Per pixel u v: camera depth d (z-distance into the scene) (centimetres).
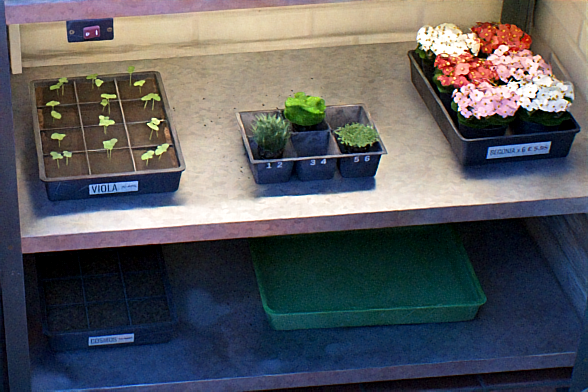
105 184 215.0
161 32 252.5
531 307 238.1
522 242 253.1
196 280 247.8
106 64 251.4
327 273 247.3
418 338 232.7
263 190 217.0
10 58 253.4
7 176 203.4
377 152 215.6
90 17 191.3
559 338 231.3
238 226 211.1
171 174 214.9
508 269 246.8
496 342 231.2
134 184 215.5
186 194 216.9
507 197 212.9
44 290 241.0
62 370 229.7
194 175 221.1
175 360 230.6
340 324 234.8
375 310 232.0
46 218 213.1
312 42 255.5
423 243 253.4
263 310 240.3
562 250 249.7
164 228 210.4
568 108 216.8
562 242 248.6
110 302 237.5
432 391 238.8
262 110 227.0
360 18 253.5
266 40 255.0
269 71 247.0
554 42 246.0
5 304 215.5
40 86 238.2
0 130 199.3
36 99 234.9
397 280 244.9
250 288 245.3
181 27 252.3
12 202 205.8
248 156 223.8
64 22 250.2
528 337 231.9
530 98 220.6
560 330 233.0
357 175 218.3
